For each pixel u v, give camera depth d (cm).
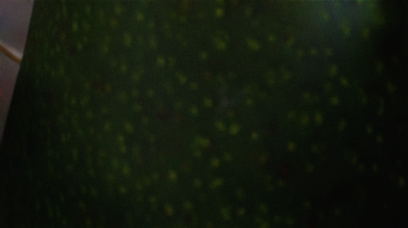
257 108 9.4
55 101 10.0
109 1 9.5
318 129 9.4
